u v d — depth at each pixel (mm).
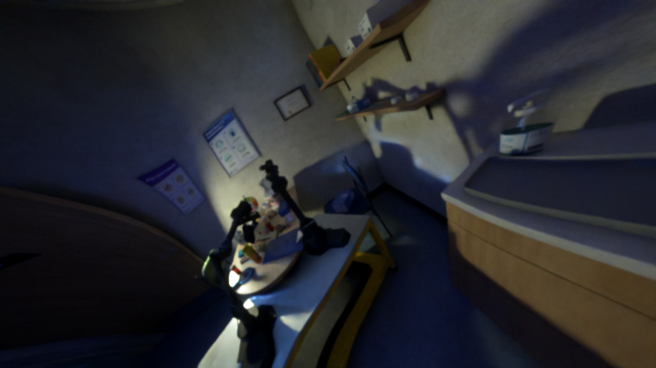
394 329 827
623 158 324
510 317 518
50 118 1191
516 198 331
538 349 524
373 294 943
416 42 602
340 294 951
